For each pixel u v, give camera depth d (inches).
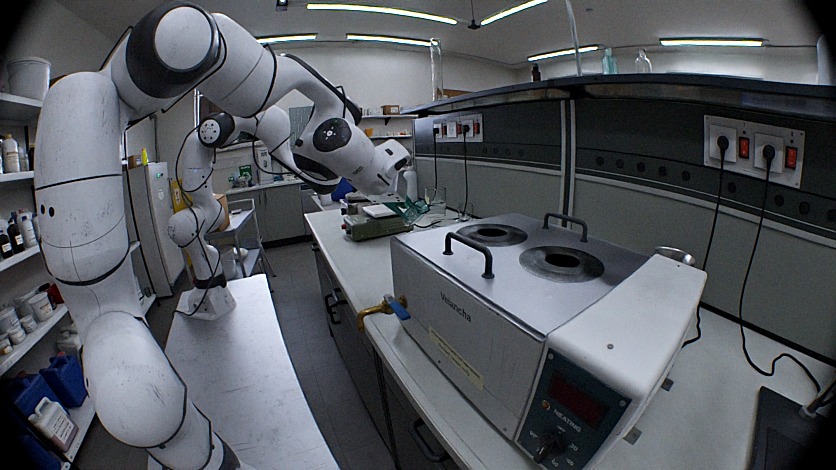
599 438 6.80
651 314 9.09
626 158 26.87
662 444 8.38
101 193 5.28
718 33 51.91
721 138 14.29
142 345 6.10
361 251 41.72
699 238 19.55
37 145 2.72
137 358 5.33
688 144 19.01
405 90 183.85
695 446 6.93
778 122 8.43
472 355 14.20
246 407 18.86
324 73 156.65
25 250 16.00
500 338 11.91
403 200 26.08
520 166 43.25
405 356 20.26
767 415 4.86
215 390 19.86
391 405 27.67
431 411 14.95
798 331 7.30
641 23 79.97
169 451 6.26
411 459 26.10
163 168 90.33
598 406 6.96
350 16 111.77
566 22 106.42
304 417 19.03
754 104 11.76
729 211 15.62
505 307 11.90
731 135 13.59
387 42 156.75
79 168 4.17
